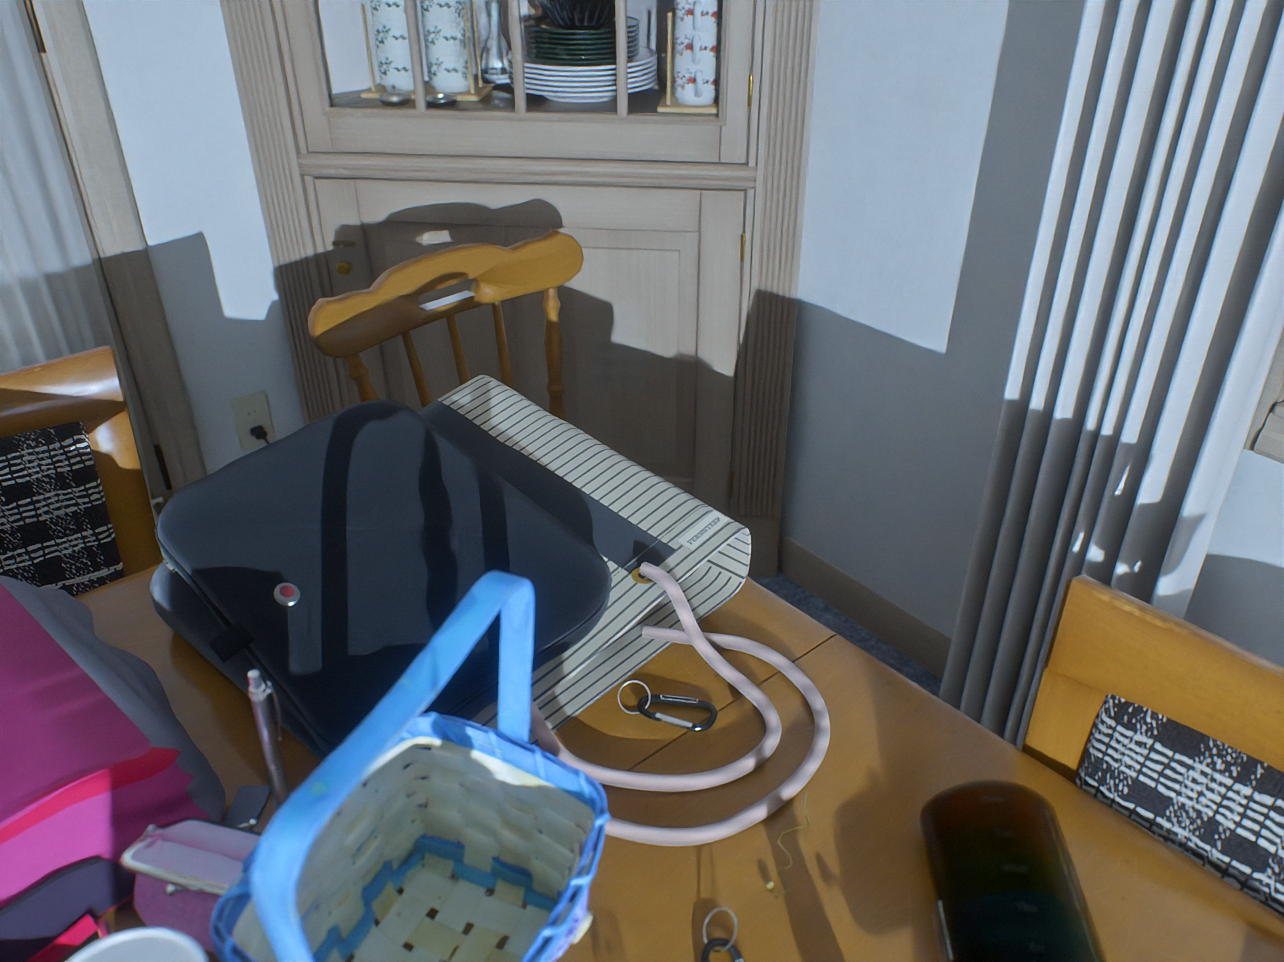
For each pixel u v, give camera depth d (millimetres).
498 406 979
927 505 1777
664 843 661
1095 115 1172
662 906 628
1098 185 1224
